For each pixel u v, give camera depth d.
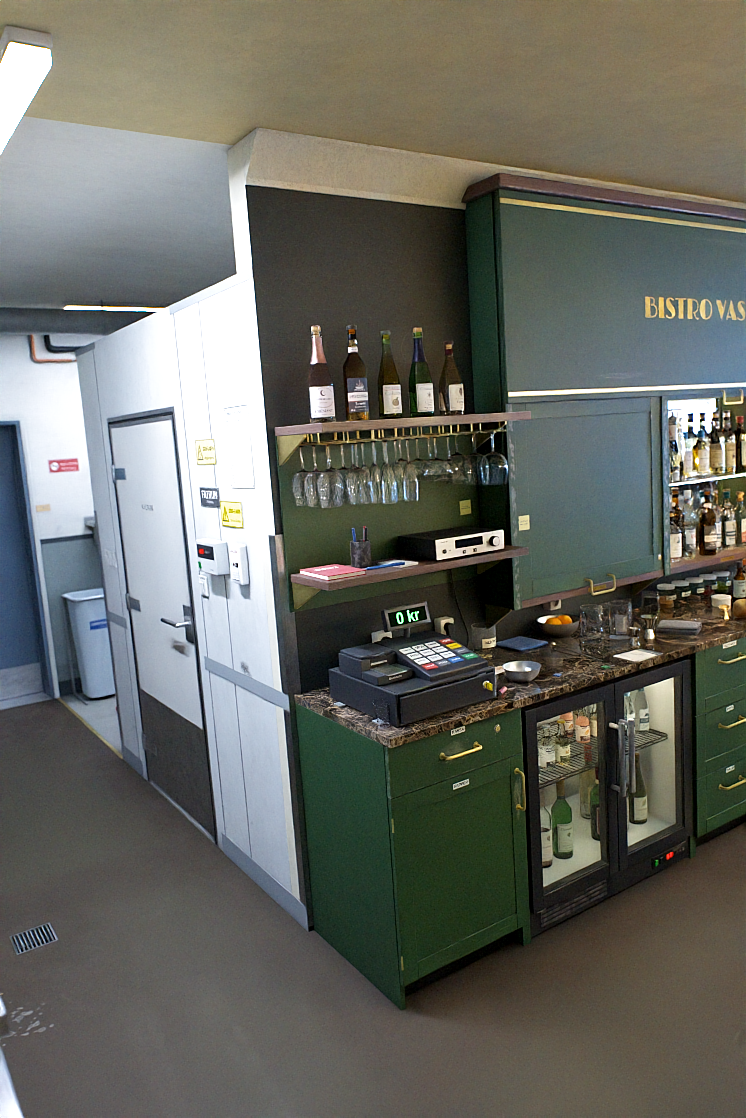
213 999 2.796
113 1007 2.790
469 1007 2.673
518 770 2.834
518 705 2.793
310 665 3.045
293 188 2.834
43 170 2.895
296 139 2.714
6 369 6.019
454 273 3.250
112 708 6.048
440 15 2.001
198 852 3.815
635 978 2.758
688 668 3.329
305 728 2.975
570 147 3.031
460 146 2.940
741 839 3.603
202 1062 2.514
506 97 2.529
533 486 3.324
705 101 2.672
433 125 2.720
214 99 2.398
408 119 2.653
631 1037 2.497
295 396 2.917
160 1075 2.473
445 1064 2.440
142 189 3.180
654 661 3.167
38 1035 2.679
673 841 3.374
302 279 2.893
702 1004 2.615
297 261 2.877
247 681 3.296
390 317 3.105
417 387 3.006
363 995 2.765
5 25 1.911
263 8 1.913
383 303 3.083
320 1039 2.576
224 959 3.009
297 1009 2.719
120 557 4.517
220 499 3.276
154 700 4.364
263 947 3.065
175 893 3.478
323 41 2.092
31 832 4.135
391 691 2.621
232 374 3.028
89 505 6.424
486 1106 2.279
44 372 6.162
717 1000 2.628
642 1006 2.624
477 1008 2.666
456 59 2.245
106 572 4.790
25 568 6.403
